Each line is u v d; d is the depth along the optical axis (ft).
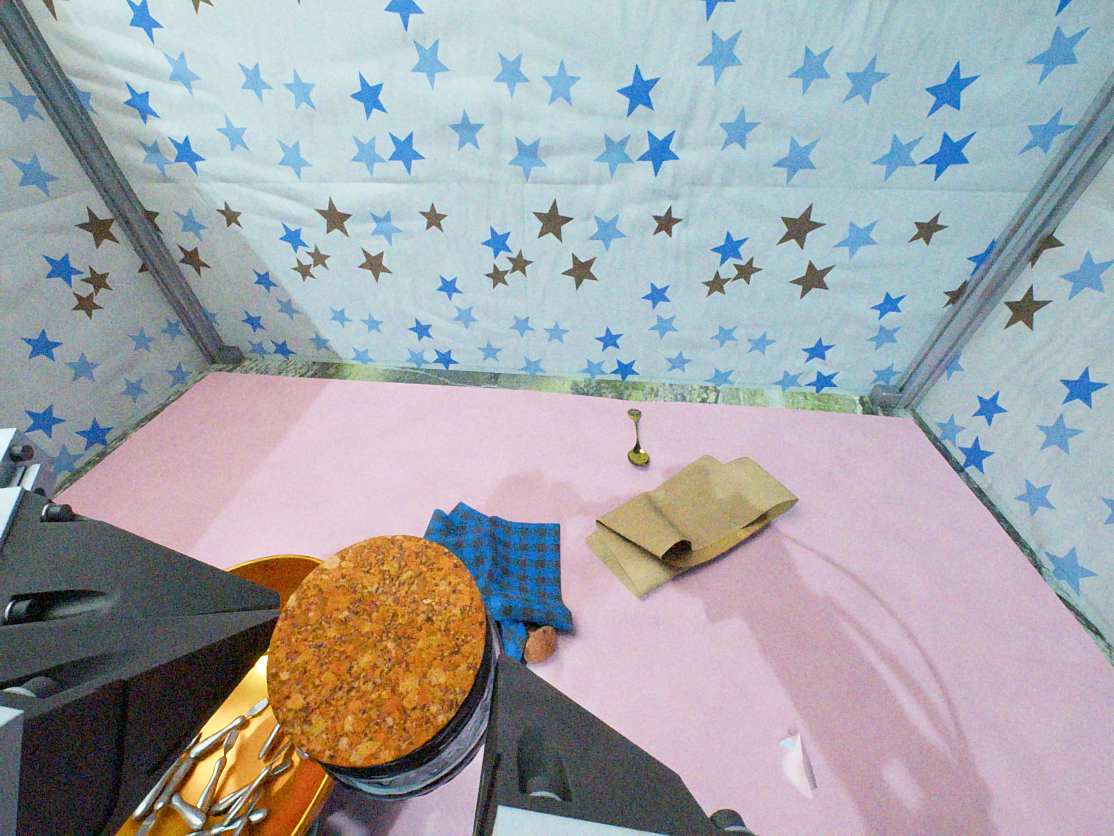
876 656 1.275
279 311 2.387
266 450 2.014
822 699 1.193
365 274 2.157
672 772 0.226
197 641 0.268
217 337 2.555
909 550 1.544
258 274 2.241
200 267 2.260
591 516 1.691
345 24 1.493
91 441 2.002
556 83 1.528
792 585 1.452
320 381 2.438
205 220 2.073
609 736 0.254
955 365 1.922
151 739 0.232
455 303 2.200
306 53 1.565
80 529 0.389
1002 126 1.433
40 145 1.725
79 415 1.945
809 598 1.415
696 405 2.202
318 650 0.305
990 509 1.674
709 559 1.490
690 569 1.506
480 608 0.338
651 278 1.969
